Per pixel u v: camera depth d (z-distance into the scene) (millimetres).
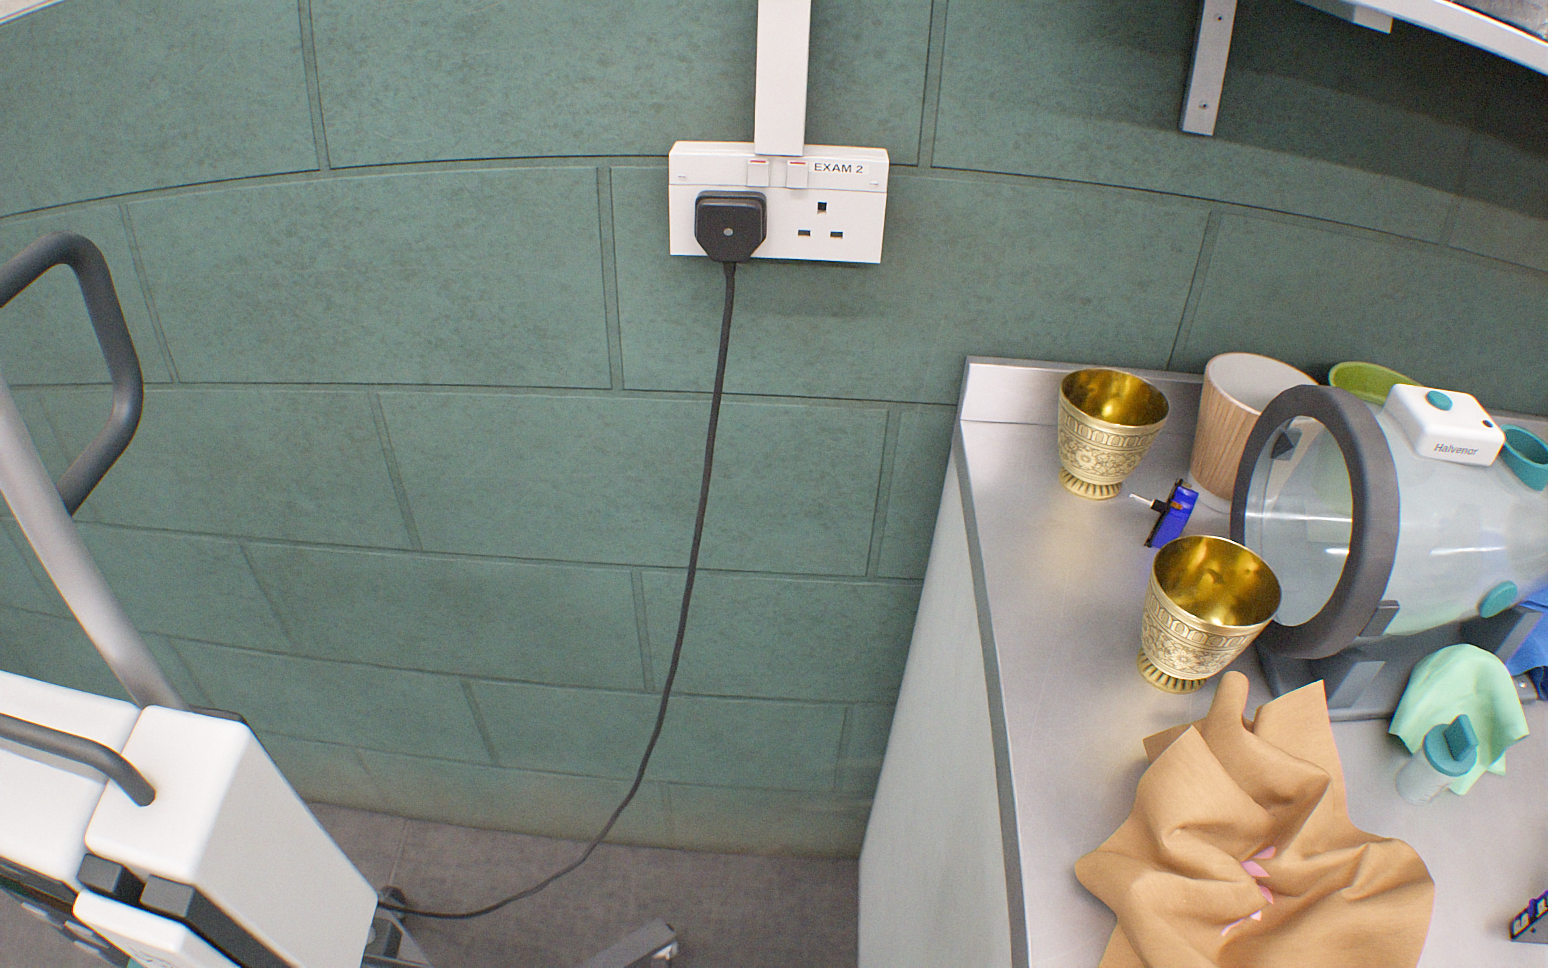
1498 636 523
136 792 335
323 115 624
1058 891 445
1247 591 542
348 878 485
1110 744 524
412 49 590
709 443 758
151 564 997
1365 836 441
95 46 556
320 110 620
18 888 338
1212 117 588
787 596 965
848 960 1230
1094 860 433
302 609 1030
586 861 1351
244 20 560
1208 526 685
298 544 952
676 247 671
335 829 1349
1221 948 402
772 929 1271
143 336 766
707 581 955
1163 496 713
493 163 657
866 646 1015
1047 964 410
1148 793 428
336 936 457
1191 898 390
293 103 614
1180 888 390
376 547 947
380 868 1301
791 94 583
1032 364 751
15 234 677
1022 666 573
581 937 1242
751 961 1226
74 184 647
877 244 663
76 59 561
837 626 994
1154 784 426
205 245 700
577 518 904
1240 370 696
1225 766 450
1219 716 469
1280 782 434
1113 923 427
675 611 989
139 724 380
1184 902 393
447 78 608
